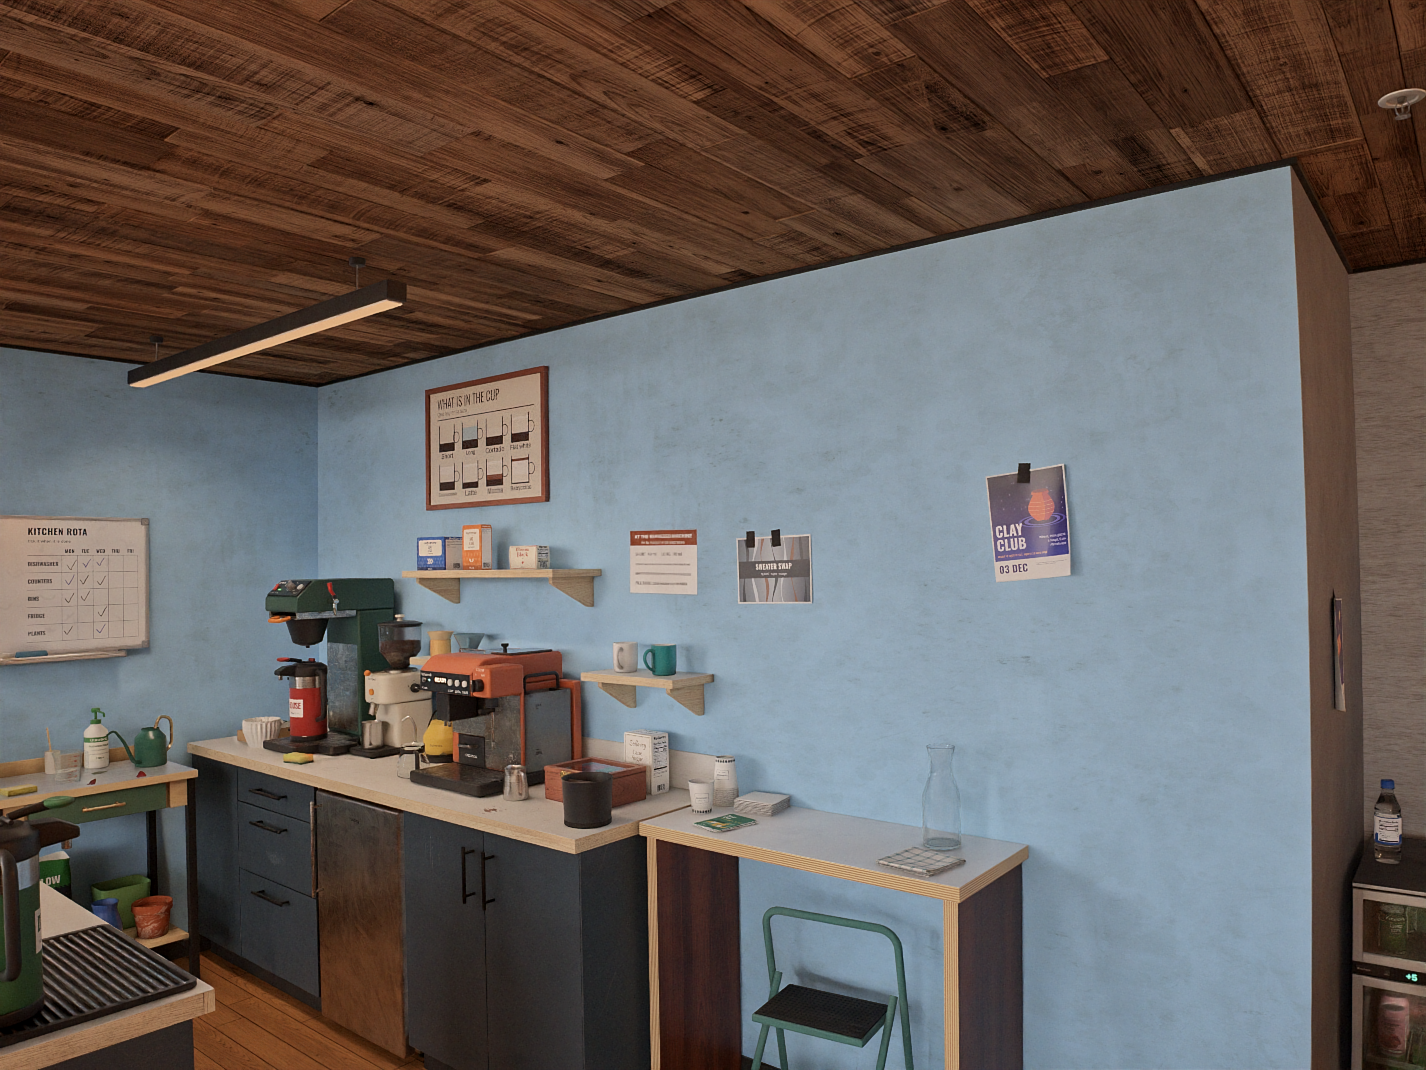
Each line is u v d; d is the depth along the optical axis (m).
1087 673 2.431
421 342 3.872
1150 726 2.336
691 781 2.943
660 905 2.802
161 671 4.113
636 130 1.994
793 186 2.311
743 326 3.109
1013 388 2.557
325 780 3.437
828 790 2.898
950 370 2.669
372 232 2.573
